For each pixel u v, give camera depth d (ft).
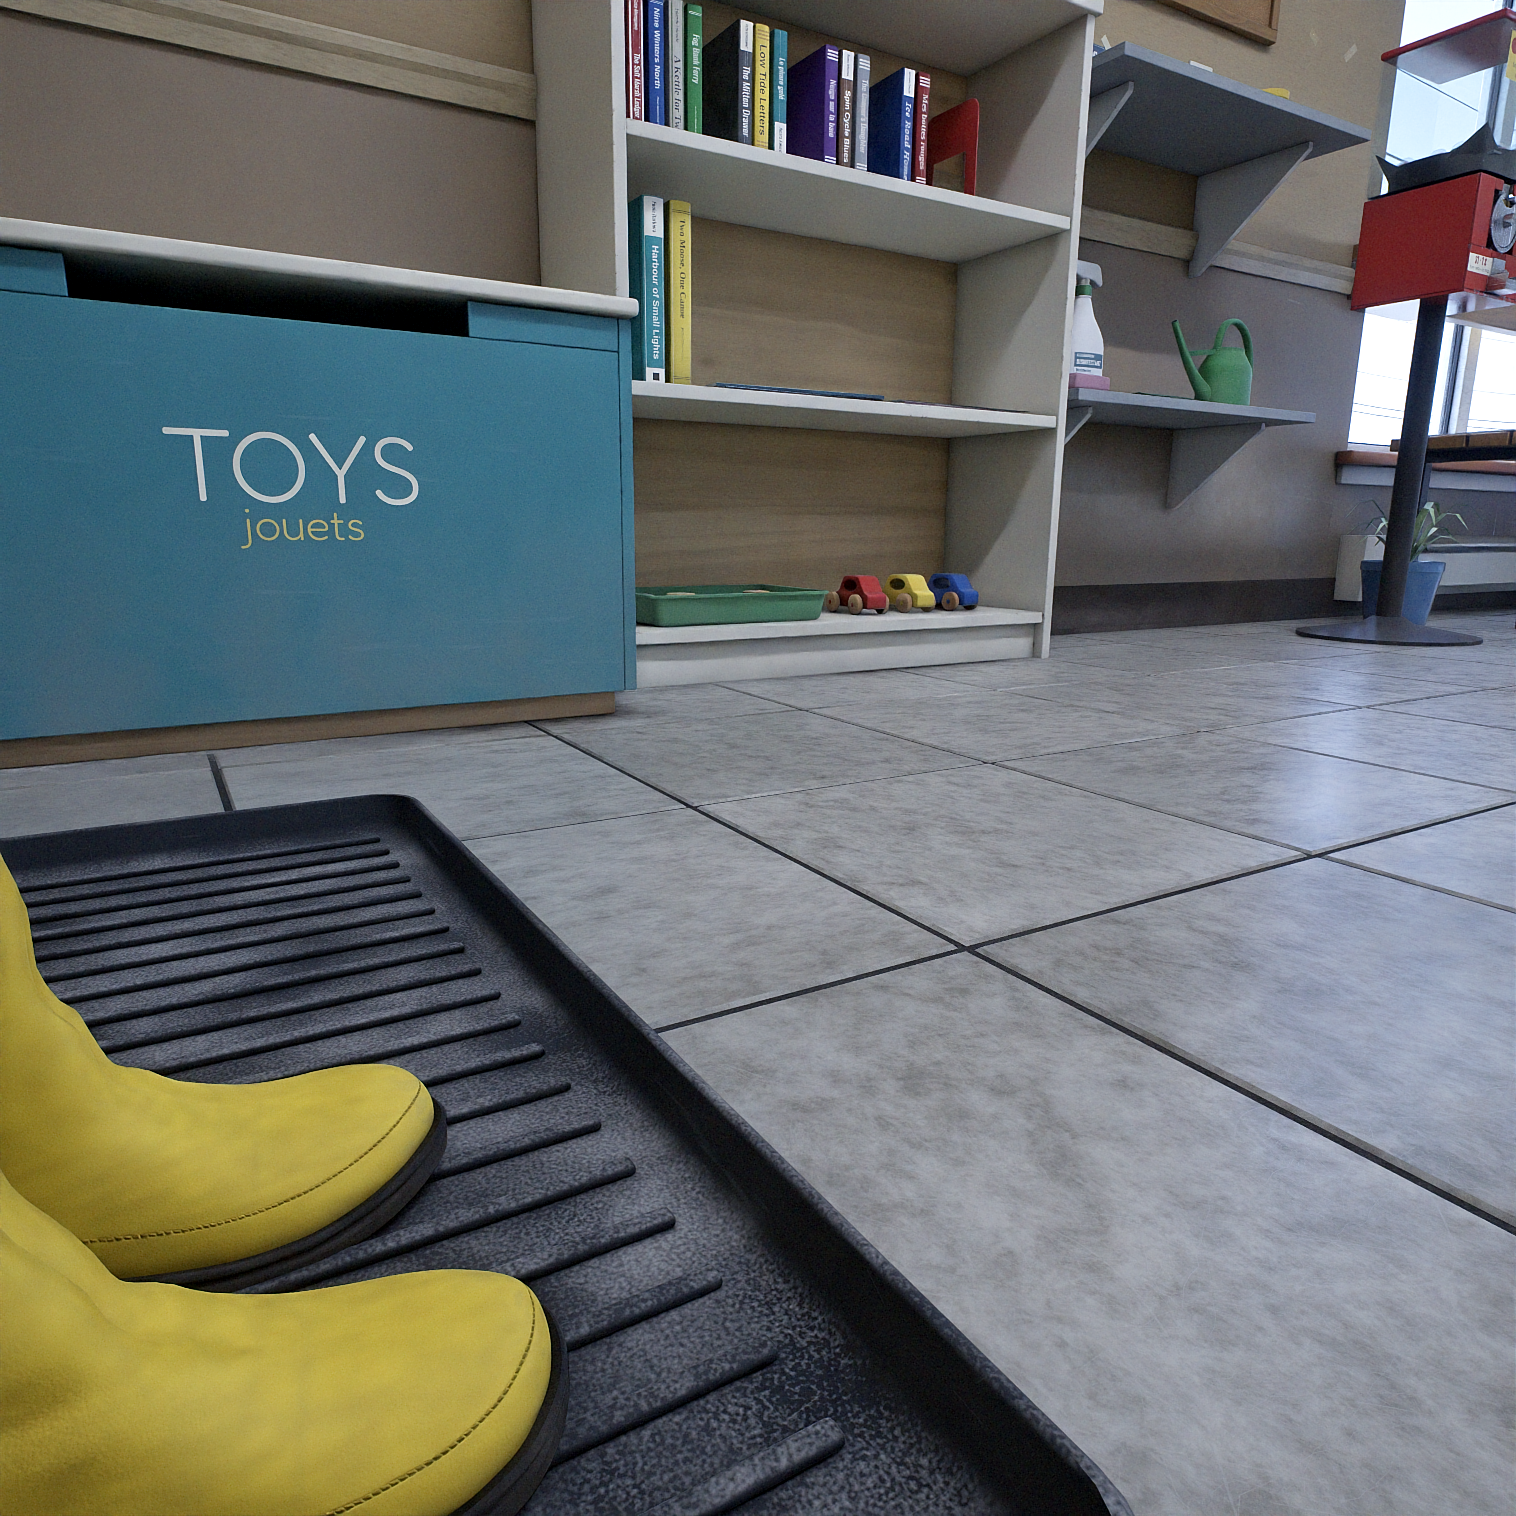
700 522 5.468
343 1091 1.068
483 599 3.578
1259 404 7.692
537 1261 0.971
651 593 5.248
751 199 4.841
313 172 4.277
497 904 1.776
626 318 3.673
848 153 4.823
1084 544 7.029
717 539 5.540
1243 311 7.399
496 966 1.647
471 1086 1.296
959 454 6.158
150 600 3.067
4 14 3.692
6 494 2.843
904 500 6.132
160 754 3.220
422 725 3.619
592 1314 0.907
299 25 4.104
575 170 4.340
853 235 5.427
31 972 0.883
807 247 5.478
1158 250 6.810
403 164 4.443
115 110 3.906
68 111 3.836
